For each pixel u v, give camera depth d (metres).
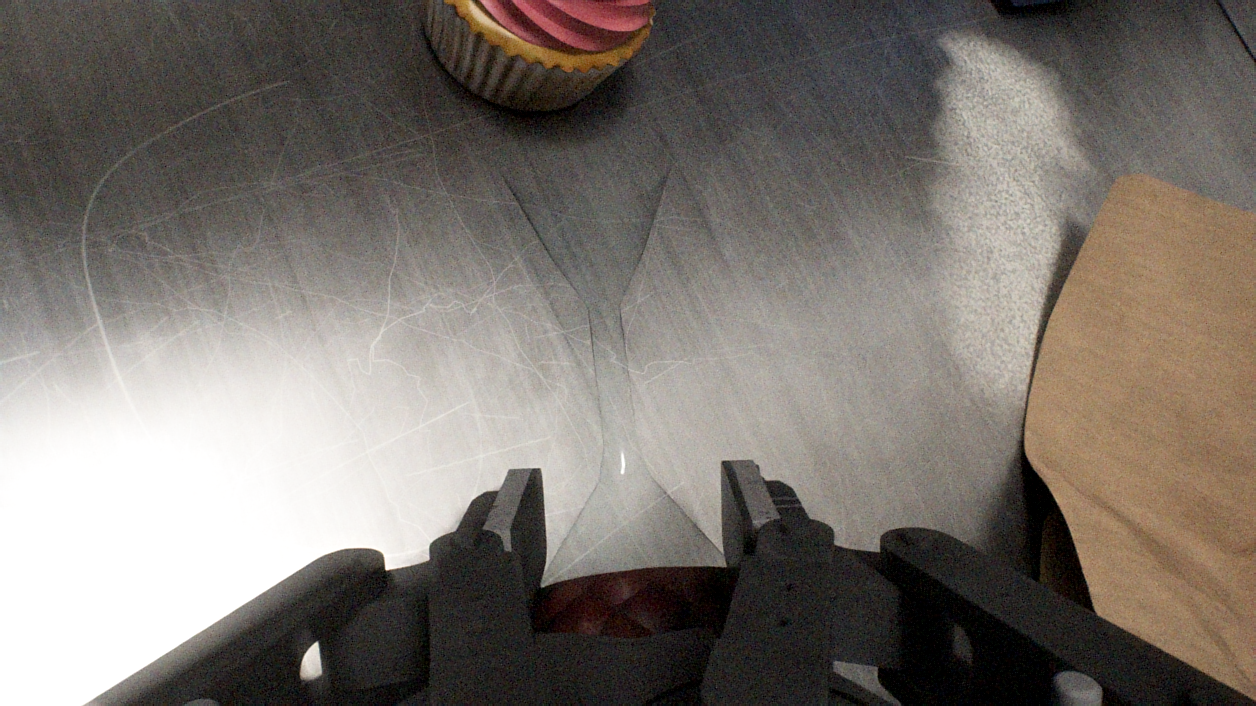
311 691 0.131
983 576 0.117
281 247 0.193
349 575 0.127
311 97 0.210
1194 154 0.406
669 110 0.262
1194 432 0.287
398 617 0.130
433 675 0.086
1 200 0.171
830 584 0.106
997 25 0.366
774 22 0.299
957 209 0.309
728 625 0.098
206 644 0.108
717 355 0.238
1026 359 0.296
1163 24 0.441
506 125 0.233
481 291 0.212
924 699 0.122
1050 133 0.354
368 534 0.180
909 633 0.127
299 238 0.196
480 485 0.195
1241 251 0.289
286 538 0.173
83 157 0.181
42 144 0.178
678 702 0.093
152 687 0.099
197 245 0.185
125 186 0.183
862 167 0.293
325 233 0.199
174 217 0.185
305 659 0.167
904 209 0.295
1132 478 0.291
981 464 0.269
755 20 0.295
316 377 0.187
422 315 0.203
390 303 0.200
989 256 0.308
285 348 0.186
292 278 0.192
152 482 0.166
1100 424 0.290
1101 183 0.359
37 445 0.160
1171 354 0.288
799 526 0.134
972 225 0.309
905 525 0.247
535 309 0.217
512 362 0.209
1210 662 0.225
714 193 0.258
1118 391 0.290
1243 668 0.232
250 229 0.192
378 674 0.130
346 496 0.181
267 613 0.116
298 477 0.178
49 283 0.170
